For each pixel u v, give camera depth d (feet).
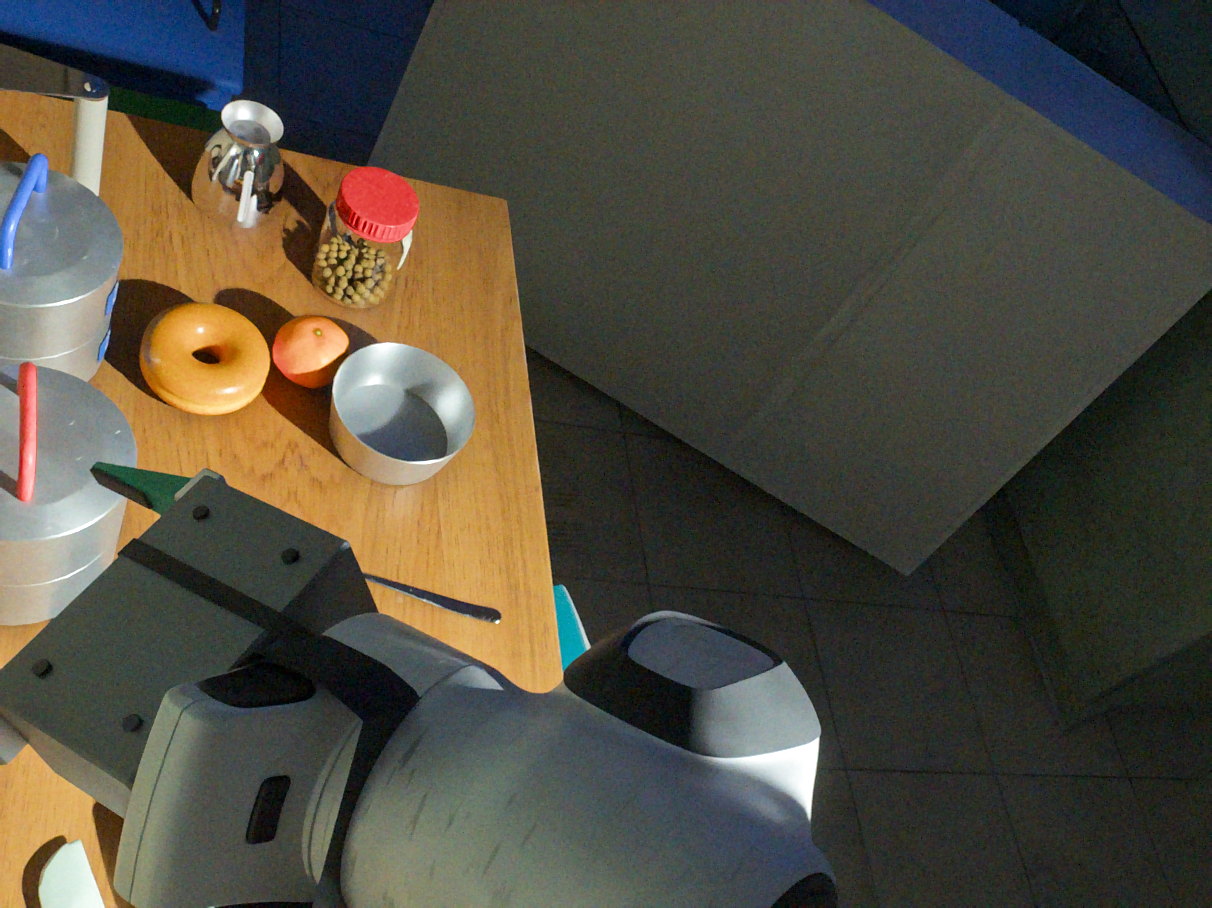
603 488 6.761
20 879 2.388
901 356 6.285
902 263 5.996
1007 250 5.827
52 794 2.492
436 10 5.874
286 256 3.499
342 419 3.261
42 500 2.373
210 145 3.376
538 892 1.123
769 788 1.298
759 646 1.535
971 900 6.291
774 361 6.492
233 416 3.140
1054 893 6.533
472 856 1.154
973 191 5.708
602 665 1.357
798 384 6.530
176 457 3.012
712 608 6.620
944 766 6.691
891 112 5.597
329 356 3.180
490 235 3.891
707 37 5.617
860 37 5.447
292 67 7.557
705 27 5.594
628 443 7.022
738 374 6.595
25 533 2.342
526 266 6.552
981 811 6.629
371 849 1.207
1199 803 7.336
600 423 7.016
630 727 1.303
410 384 3.388
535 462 3.464
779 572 6.962
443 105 6.147
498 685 1.313
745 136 5.833
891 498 6.802
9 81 2.850
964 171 5.662
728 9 5.523
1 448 2.392
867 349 6.311
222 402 3.043
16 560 2.398
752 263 6.199
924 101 5.533
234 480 3.042
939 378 6.302
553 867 1.126
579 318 6.652
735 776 1.281
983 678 7.167
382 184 3.314
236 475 3.052
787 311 6.303
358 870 1.217
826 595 7.014
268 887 1.233
